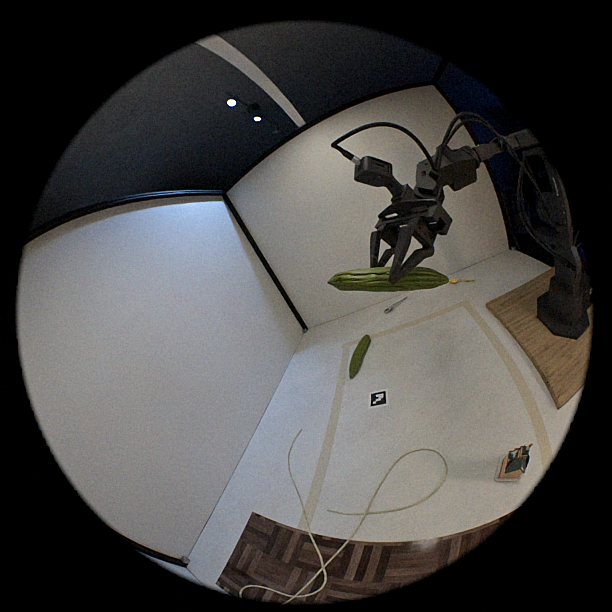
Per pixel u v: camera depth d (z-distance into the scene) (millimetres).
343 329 828
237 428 485
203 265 590
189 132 701
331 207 709
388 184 213
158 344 381
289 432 467
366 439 338
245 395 565
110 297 287
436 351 426
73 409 126
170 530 141
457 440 211
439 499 139
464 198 495
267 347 744
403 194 208
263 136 1229
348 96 927
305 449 391
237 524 226
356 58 396
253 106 752
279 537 183
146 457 230
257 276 842
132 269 355
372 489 227
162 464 253
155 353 366
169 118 471
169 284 456
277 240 848
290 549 151
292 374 731
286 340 869
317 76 600
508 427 146
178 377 399
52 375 101
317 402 526
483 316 389
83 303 215
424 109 341
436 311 555
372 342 634
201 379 456
